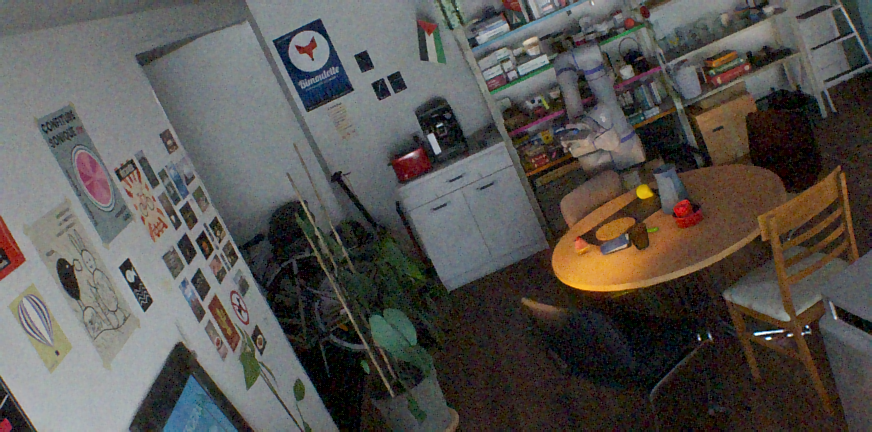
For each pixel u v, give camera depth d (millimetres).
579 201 4255
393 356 3296
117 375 2178
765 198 3405
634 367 3105
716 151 5975
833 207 4660
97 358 2117
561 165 6339
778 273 3003
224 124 6070
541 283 5496
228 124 6072
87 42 2908
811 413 3204
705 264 3161
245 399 2961
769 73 6432
